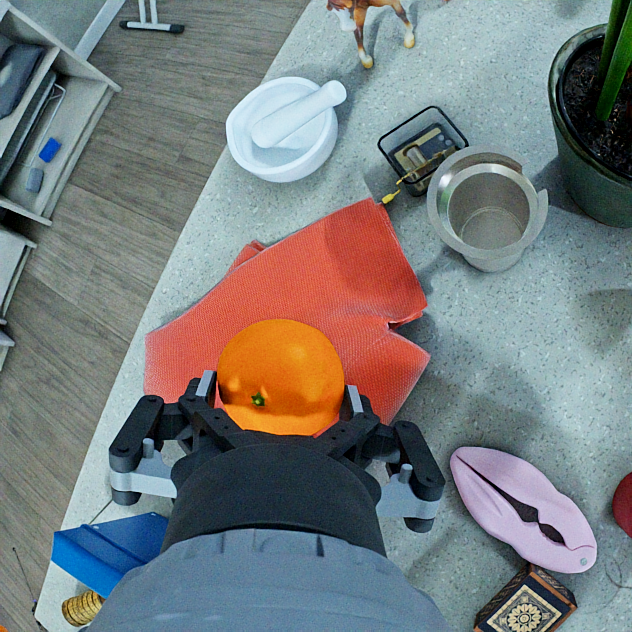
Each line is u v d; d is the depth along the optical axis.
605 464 0.359
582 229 0.395
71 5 1.810
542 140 0.417
